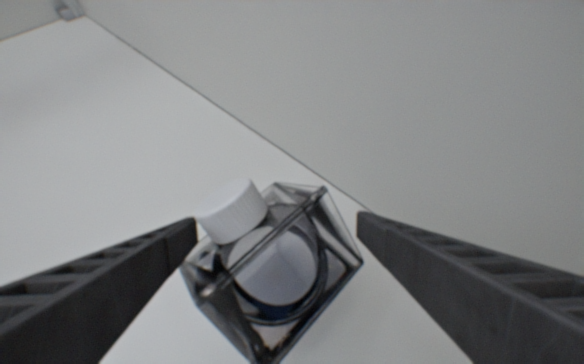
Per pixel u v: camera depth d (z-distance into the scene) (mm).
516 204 174
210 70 325
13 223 272
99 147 330
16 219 275
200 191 301
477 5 122
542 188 156
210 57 305
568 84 119
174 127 353
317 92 227
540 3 108
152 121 357
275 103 280
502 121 147
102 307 55
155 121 358
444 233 239
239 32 243
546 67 120
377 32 160
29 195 290
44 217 277
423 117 177
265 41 228
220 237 106
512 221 184
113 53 438
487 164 169
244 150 336
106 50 442
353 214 292
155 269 79
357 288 249
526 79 127
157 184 304
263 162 326
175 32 321
